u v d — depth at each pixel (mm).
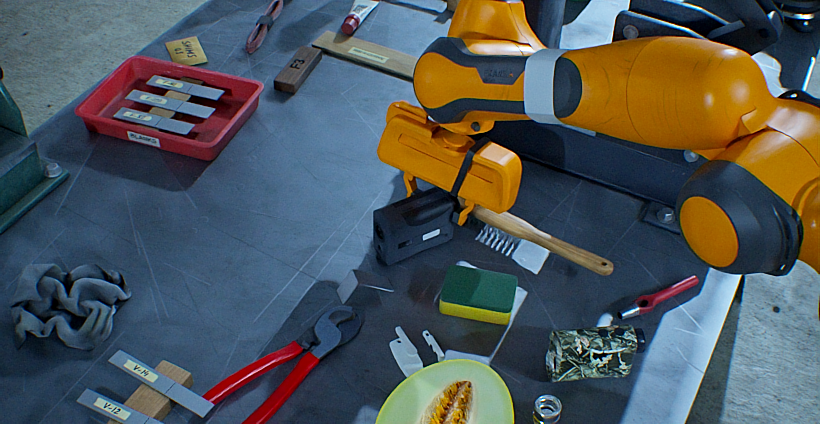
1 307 1261
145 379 1148
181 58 1703
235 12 1837
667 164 1373
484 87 1024
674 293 1280
